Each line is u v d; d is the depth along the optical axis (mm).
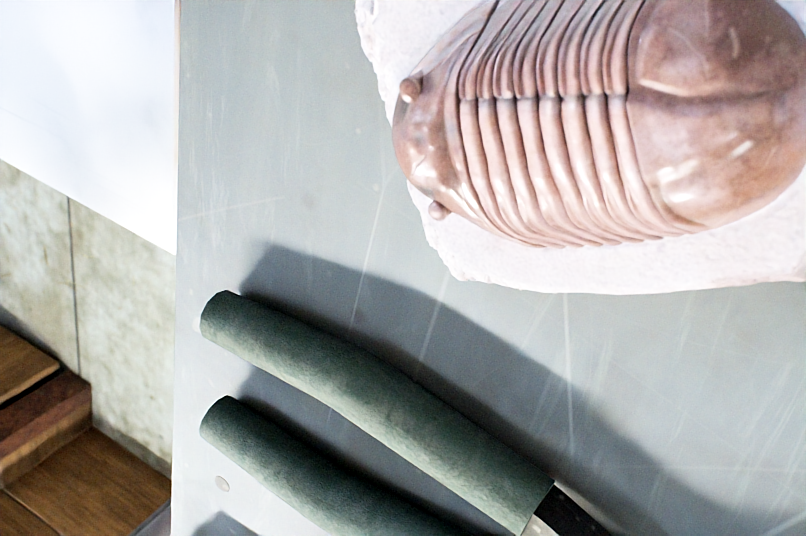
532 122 145
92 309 2111
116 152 416
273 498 300
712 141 132
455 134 155
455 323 222
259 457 266
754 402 186
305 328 242
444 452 219
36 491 2158
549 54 143
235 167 241
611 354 200
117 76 392
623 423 207
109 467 2254
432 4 164
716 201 139
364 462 265
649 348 194
